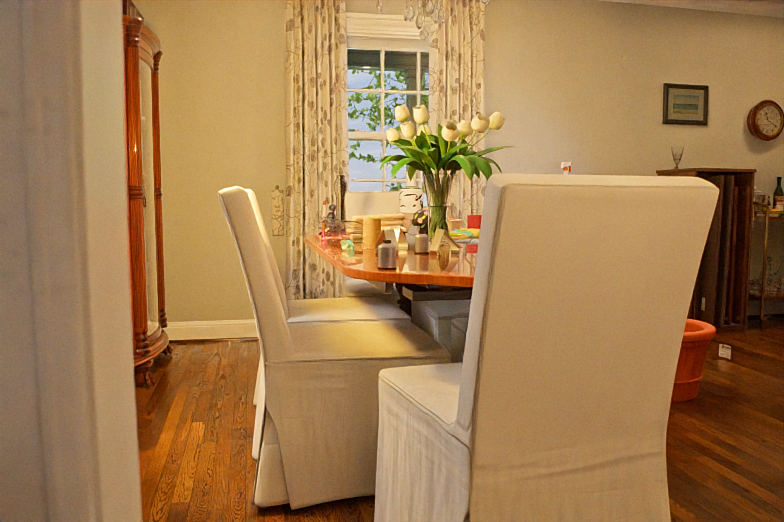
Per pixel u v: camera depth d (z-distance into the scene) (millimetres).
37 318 367
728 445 2514
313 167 4322
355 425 2008
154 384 3318
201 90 4271
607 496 1383
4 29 351
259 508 2018
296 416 1976
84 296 387
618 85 4859
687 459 2384
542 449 1320
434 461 1449
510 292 1195
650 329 1315
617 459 1379
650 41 4878
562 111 4789
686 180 1253
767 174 5197
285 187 4441
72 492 385
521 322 1222
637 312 1287
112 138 459
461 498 1317
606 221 1193
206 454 2449
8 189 360
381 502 1790
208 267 4390
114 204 463
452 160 2513
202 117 4289
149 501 2055
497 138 4708
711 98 5028
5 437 372
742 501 2037
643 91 4905
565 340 1258
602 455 1366
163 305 3966
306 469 1986
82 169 380
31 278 365
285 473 1969
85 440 387
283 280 4500
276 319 1942
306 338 2164
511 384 1260
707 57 4988
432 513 1460
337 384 1989
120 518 452
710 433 2649
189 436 2635
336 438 2001
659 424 1398
